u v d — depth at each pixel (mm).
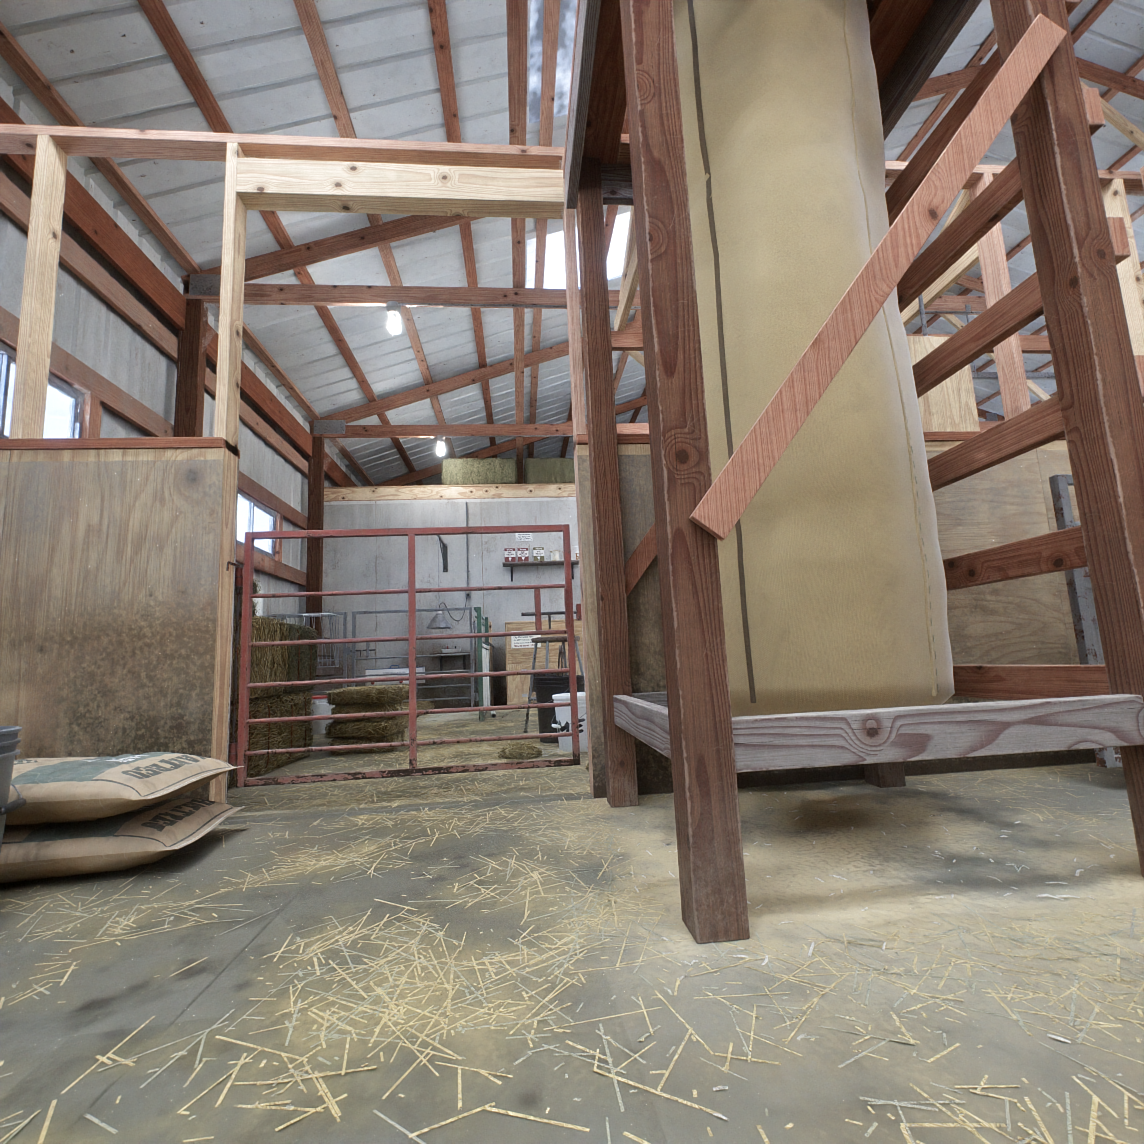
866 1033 678
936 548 1310
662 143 1111
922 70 1697
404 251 4614
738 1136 543
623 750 1801
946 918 955
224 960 928
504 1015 747
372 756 3089
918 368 1753
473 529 2122
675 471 1017
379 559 6701
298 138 2155
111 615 1843
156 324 3691
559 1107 588
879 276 1088
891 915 975
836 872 1175
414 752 1990
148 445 1923
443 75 3381
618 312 2850
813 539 1247
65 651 1815
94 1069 680
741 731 986
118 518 1888
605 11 1630
